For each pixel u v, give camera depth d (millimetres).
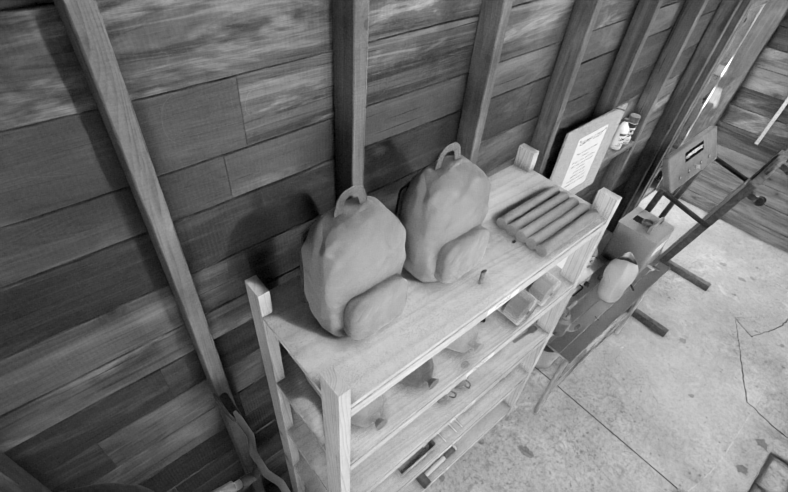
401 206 1530
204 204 1306
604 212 1910
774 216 4485
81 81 943
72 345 1284
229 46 1098
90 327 1288
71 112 962
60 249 1111
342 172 1534
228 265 1497
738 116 4373
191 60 1059
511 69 1916
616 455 2985
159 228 1142
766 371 3523
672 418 3195
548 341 2699
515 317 1925
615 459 2966
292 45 1204
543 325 2472
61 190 1037
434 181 1337
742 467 2980
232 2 1047
